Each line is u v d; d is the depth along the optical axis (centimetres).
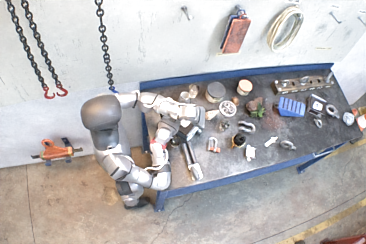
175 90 141.8
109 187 196.0
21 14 70.2
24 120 135.2
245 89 140.9
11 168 188.4
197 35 106.7
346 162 231.8
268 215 200.5
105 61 98.3
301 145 136.5
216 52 120.3
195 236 187.2
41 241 166.7
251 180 212.9
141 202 190.5
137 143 208.2
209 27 103.7
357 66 178.5
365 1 100.5
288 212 203.1
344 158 233.6
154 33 99.6
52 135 160.7
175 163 123.7
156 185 101.2
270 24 109.1
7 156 170.3
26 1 61.3
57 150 162.0
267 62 137.9
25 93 107.9
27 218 172.7
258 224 196.2
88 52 98.6
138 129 185.4
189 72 130.2
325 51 139.5
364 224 202.3
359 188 220.0
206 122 135.5
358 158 235.9
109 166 93.0
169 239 183.9
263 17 104.1
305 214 203.4
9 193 178.5
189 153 125.3
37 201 180.8
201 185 174.2
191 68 127.5
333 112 146.5
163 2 86.2
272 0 95.2
